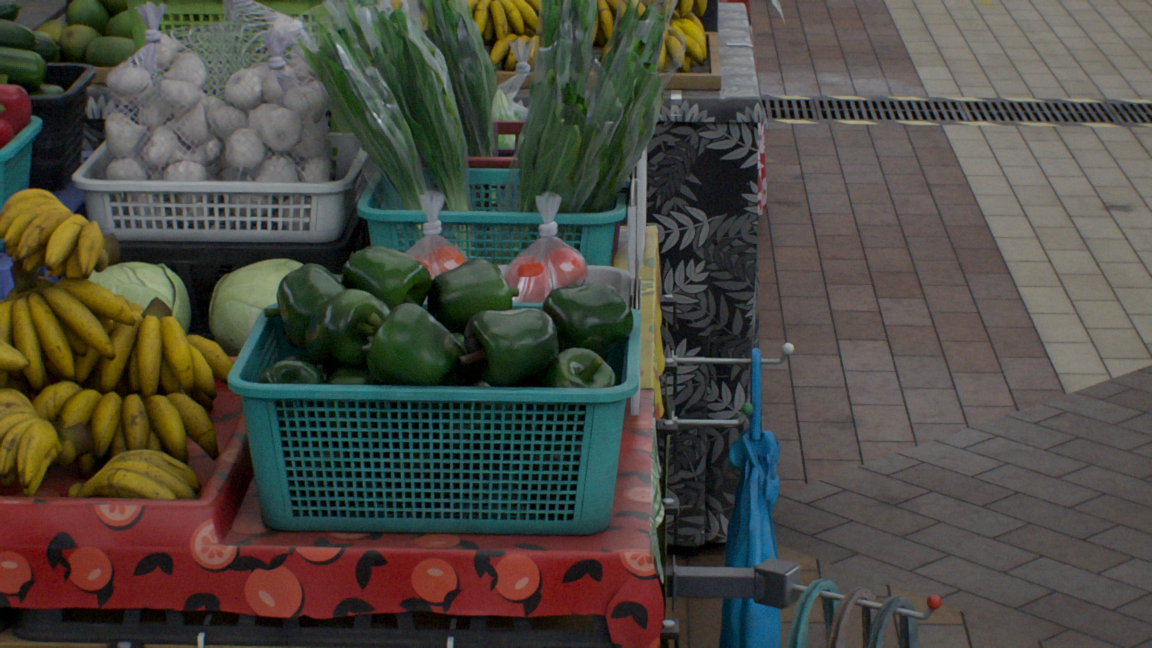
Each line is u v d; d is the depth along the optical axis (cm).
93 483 249.8
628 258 293.7
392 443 249.1
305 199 304.8
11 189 298.1
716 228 479.5
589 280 288.6
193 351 276.4
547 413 240.4
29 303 260.8
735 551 340.2
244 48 338.6
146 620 250.4
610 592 242.6
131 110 475.1
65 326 262.1
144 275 292.0
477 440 241.9
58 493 255.9
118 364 264.8
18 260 259.3
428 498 248.5
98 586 244.0
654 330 309.7
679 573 269.1
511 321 239.6
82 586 244.1
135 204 303.3
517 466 248.0
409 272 254.6
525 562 241.8
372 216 290.1
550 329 240.7
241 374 243.9
